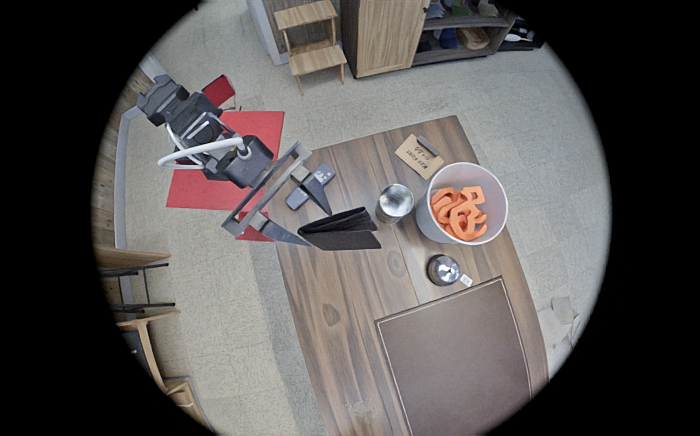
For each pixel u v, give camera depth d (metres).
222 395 1.274
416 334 0.533
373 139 0.653
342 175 0.628
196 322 1.378
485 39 1.733
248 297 1.420
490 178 0.485
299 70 1.529
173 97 0.398
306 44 1.638
